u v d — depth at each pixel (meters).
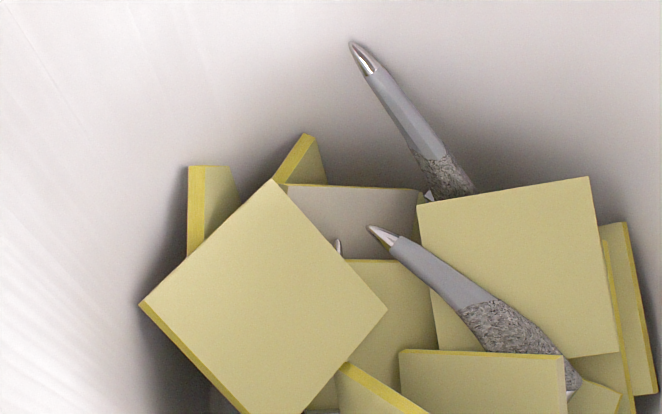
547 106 0.413
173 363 0.413
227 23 0.353
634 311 0.408
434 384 0.404
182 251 0.412
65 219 0.297
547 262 0.403
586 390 0.400
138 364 0.357
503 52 0.398
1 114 0.255
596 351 0.398
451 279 0.401
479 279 0.409
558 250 0.402
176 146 0.372
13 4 0.255
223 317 0.365
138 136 0.344
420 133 0.408
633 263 0.416
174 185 0.384
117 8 0.302
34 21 0.266
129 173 0.345
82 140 0.306
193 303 0.360
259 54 0.378
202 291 0.363
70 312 0.288
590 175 0.426
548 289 0.403
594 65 0.378
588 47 0.373
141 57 0.325
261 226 0.382
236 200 0.433
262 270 0.377
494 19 0.384
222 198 0.406
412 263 0.406
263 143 0.425
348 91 0.424
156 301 0.354
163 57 0.337
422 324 0.424
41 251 0.274
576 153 0.423
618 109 0.385
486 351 0.399
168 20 0.328
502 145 0.450
